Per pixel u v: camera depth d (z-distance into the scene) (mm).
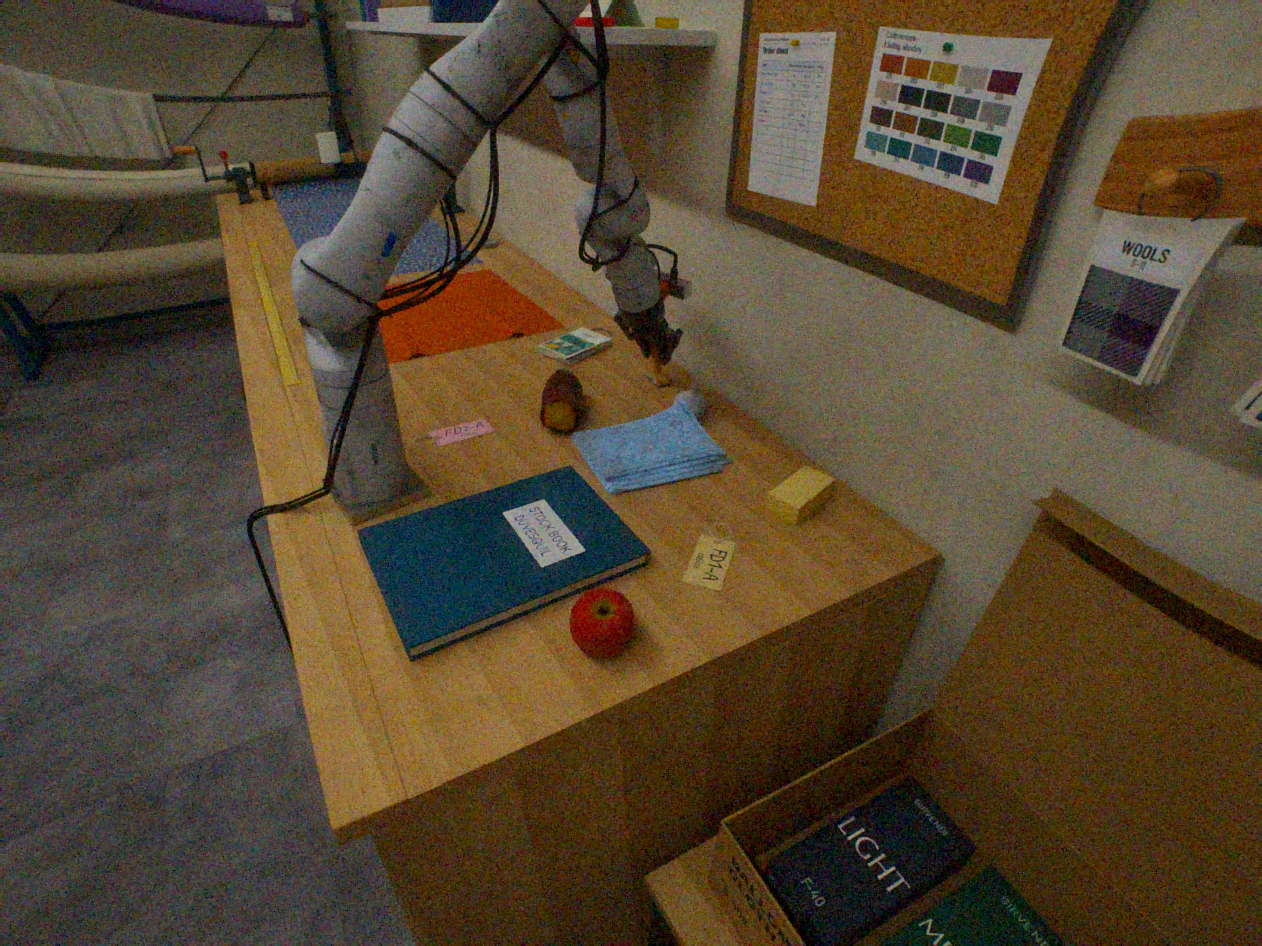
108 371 3200
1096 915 713
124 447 2648
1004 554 806
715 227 1136
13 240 3165
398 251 753
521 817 689
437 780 600
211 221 3482
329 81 3400
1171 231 526
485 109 714
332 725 640
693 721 768
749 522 918
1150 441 628
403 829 602
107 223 3265
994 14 642
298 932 1265
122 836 1412
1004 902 753
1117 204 587
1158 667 631
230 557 2139
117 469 2520
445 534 841
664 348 1185
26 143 2861
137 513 2304
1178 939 657
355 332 833
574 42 721
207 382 3123
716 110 1058
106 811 1455
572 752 675
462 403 1170
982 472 806
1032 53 620
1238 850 611
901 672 1013
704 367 1269
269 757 1568
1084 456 689
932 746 874
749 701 812
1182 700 618
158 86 3119
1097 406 665
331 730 636
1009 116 652
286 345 1348
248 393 1179
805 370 1031
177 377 3161
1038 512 753
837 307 943
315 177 2441
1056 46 604
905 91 746
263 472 982
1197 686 608
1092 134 605
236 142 3363
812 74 856
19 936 1312
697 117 1103
